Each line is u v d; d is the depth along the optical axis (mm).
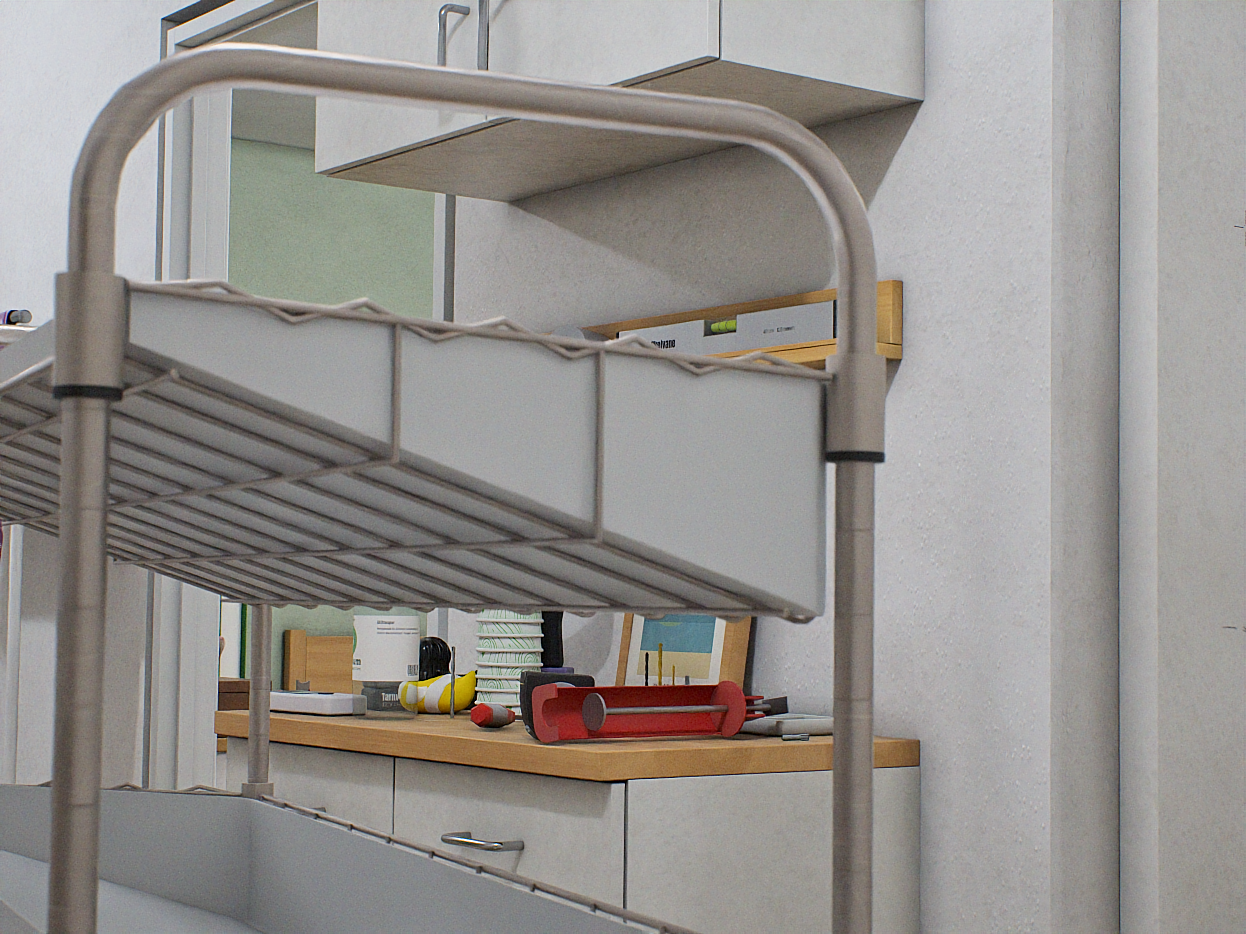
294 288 6785
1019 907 2206
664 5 2249
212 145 3909
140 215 3955
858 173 2443
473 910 1023
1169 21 2255
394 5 2683
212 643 3872
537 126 2518
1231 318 2297
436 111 2594
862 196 2436
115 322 627
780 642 2513
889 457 2383
